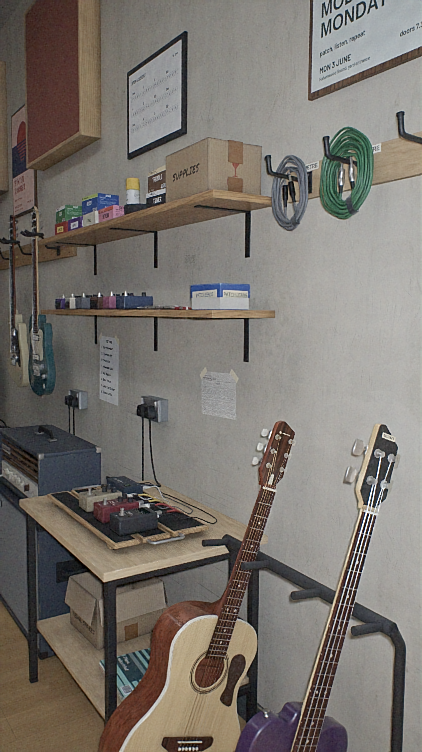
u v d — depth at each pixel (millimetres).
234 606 1563
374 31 1463
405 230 1434
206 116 2101
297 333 1763
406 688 1491
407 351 1444
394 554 1503
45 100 3144
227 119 2001
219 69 2026
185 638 1503
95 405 3023
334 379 1648
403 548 1479
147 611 2133
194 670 1528
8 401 4327
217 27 2025
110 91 2724
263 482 1579
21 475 2597
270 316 1828
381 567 1540
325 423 1684
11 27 3887
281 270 1809
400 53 1403
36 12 3199
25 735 1970
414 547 1452
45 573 2336
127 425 2730
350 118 1560
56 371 3471
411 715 1482
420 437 1424
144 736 1471
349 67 1533
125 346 2711
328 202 1489
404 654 1245
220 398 2106
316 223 1679
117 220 2204
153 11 2373
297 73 1715
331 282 1641
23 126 3719
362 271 1549
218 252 2077
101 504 1885
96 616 2052
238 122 1952
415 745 1475
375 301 1518
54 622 2241
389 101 1456
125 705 1525
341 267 1608
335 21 1565
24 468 2704
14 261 3566
